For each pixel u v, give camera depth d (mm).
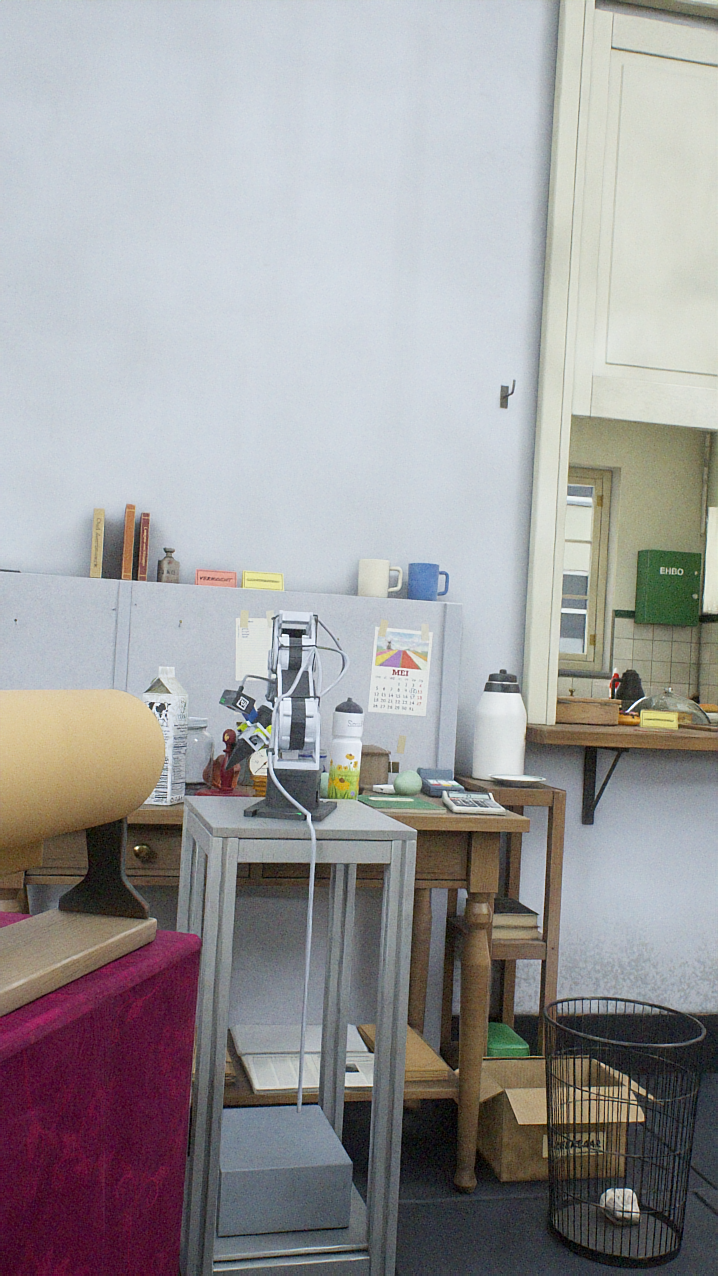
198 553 2888
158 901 2740
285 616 2205
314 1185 1861
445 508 3032
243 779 2652
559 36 3094
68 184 2828
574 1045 2357
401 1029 1824
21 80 2806
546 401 3044
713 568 6763
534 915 2777
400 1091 1823
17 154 2802
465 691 3039
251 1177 1836
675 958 3164
